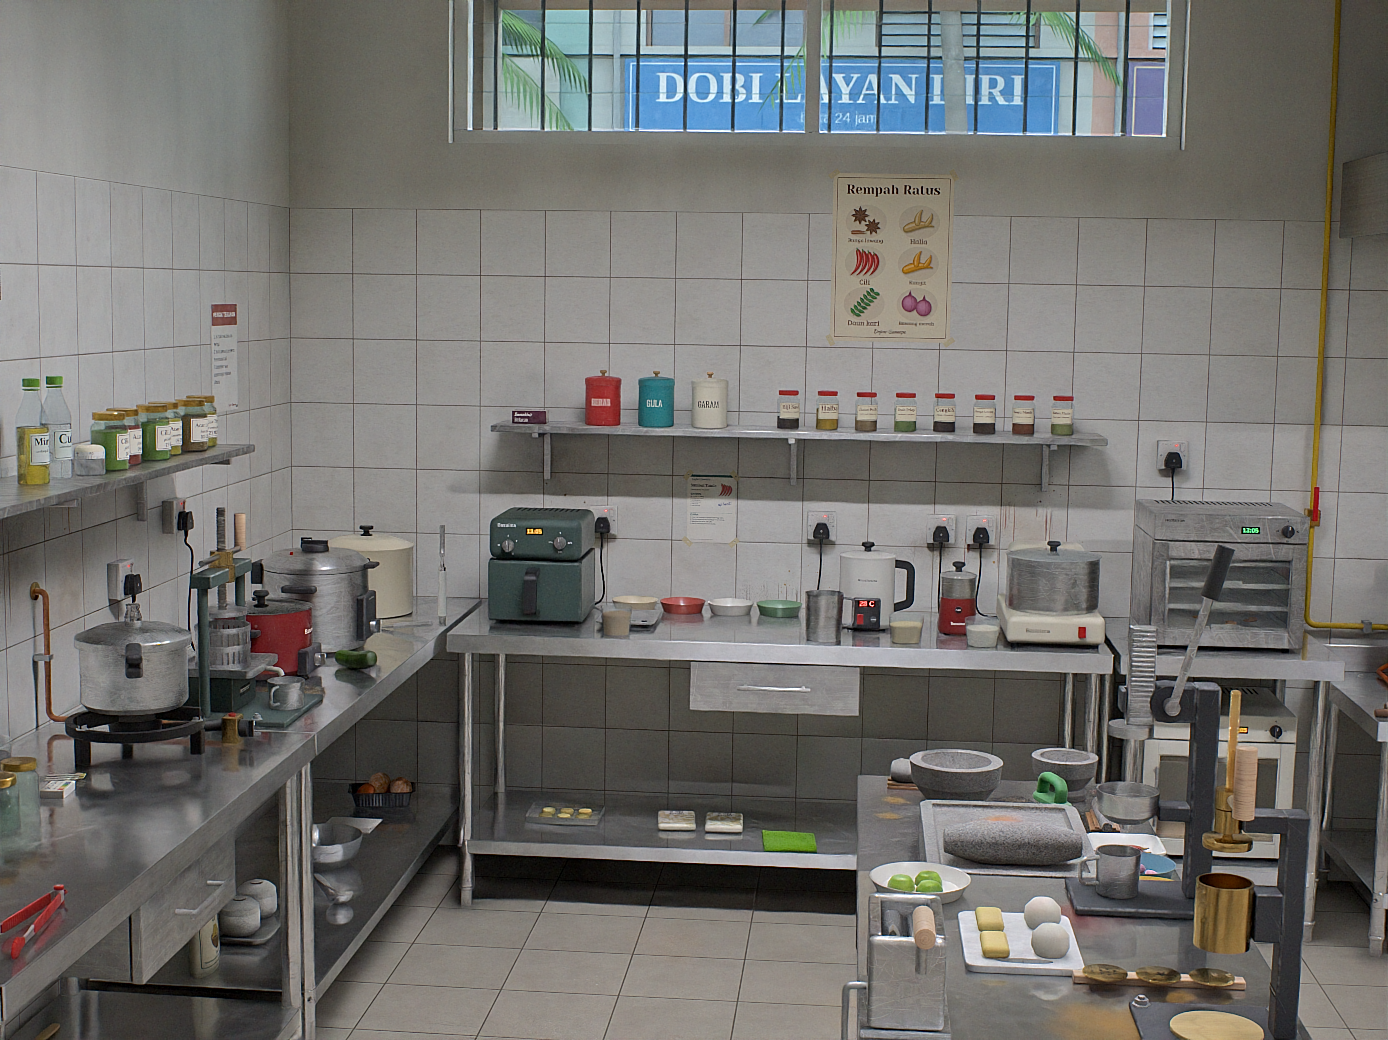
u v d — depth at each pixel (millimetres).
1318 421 5497
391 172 5700
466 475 5791
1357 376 5508
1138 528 5401
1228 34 5426
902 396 5468
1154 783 5167
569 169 5649
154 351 4670
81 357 4227
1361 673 5564
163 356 4732
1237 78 5438
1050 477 5627
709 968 4891
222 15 5089
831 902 5438
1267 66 5427
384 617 5446
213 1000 4084
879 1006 2418
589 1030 4465
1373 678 5492
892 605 5386
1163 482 5598
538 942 5065
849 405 5657
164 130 4691
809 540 5717
